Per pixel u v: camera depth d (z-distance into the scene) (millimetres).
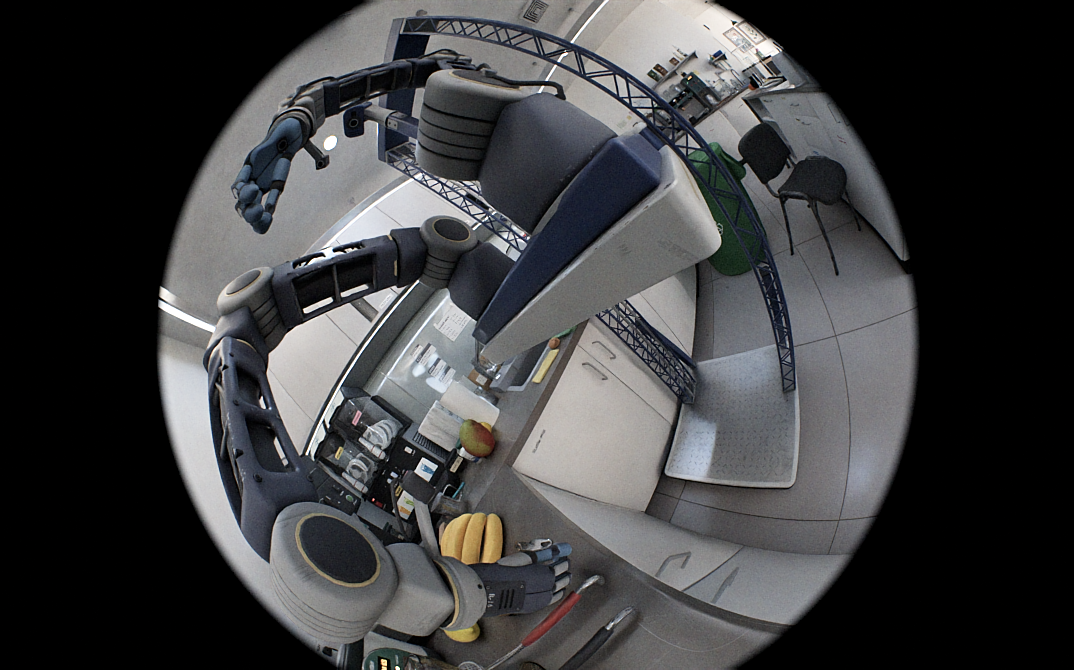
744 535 323
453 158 151
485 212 561
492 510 399
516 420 646
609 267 132
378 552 55
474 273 334
